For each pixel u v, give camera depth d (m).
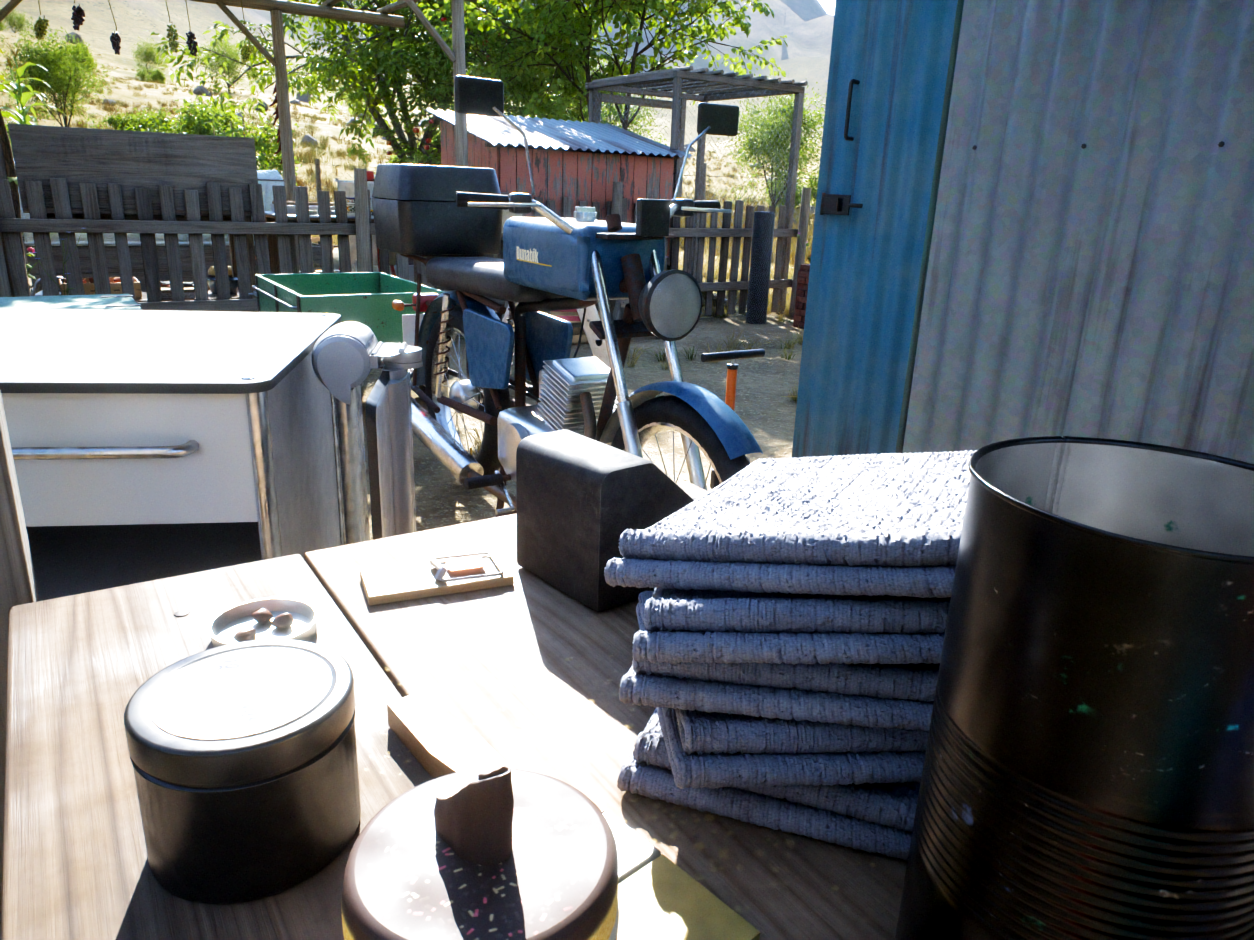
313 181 30.161
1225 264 1.423
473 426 3.937
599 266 2.049
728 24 9.036
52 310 1.109
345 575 0.631
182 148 5.009
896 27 2.552
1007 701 0.237
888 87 2.604
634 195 6.727
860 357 2.839
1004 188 1.707
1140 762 0.217
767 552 0.376
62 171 4.732
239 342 0.953
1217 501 0.277
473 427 3.921
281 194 5.327
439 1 10.859
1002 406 1.777
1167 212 1.472
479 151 6.275
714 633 0.370
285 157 6.581
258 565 0.641
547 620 0.578
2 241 4.677
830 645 0.358
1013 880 0.244
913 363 1.956
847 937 0.341
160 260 7.453
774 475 0.519
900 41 2.541
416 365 0.991
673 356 2.123
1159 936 0.230
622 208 6.666
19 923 0.332
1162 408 1.519
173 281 5.135
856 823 0.384
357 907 0.250
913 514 0.398
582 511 0.577
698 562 0.391
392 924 0.244
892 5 2.543
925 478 0.462
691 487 0.847
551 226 2.134
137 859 0.365
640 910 0.334
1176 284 1.486
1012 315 1.735
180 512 0.819
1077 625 0.218
